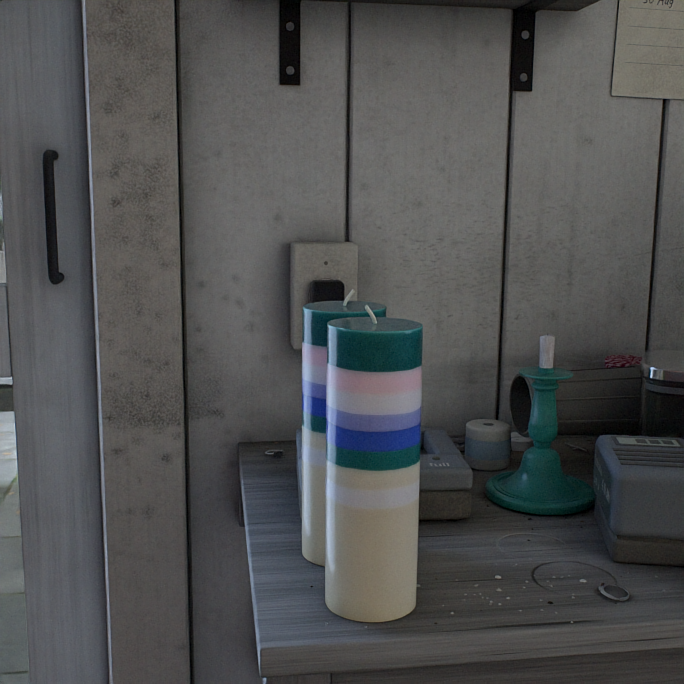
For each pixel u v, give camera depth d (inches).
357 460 22.65
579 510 31.18
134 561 38.89
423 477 29.78
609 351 41.53
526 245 40.01
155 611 39.44
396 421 22.52
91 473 42.49
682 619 23.74
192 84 36.64
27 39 38.66
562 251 40.31
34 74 38.96
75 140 39.70
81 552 43.10
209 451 39.52
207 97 36.82
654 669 25.11
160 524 38.76
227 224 37.87
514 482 32.41
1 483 125.85
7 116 39.10
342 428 22.74
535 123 39.08
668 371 30.59
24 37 38.63
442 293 39.82
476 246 39.67
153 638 39.65
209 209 37.64
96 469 42.49
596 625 23.37
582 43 38.76
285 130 37.53
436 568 26.72
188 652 40.13
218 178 37.47
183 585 39.42
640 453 28.03
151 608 39.39
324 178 38.13
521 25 38.09
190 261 37.91
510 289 40.27
